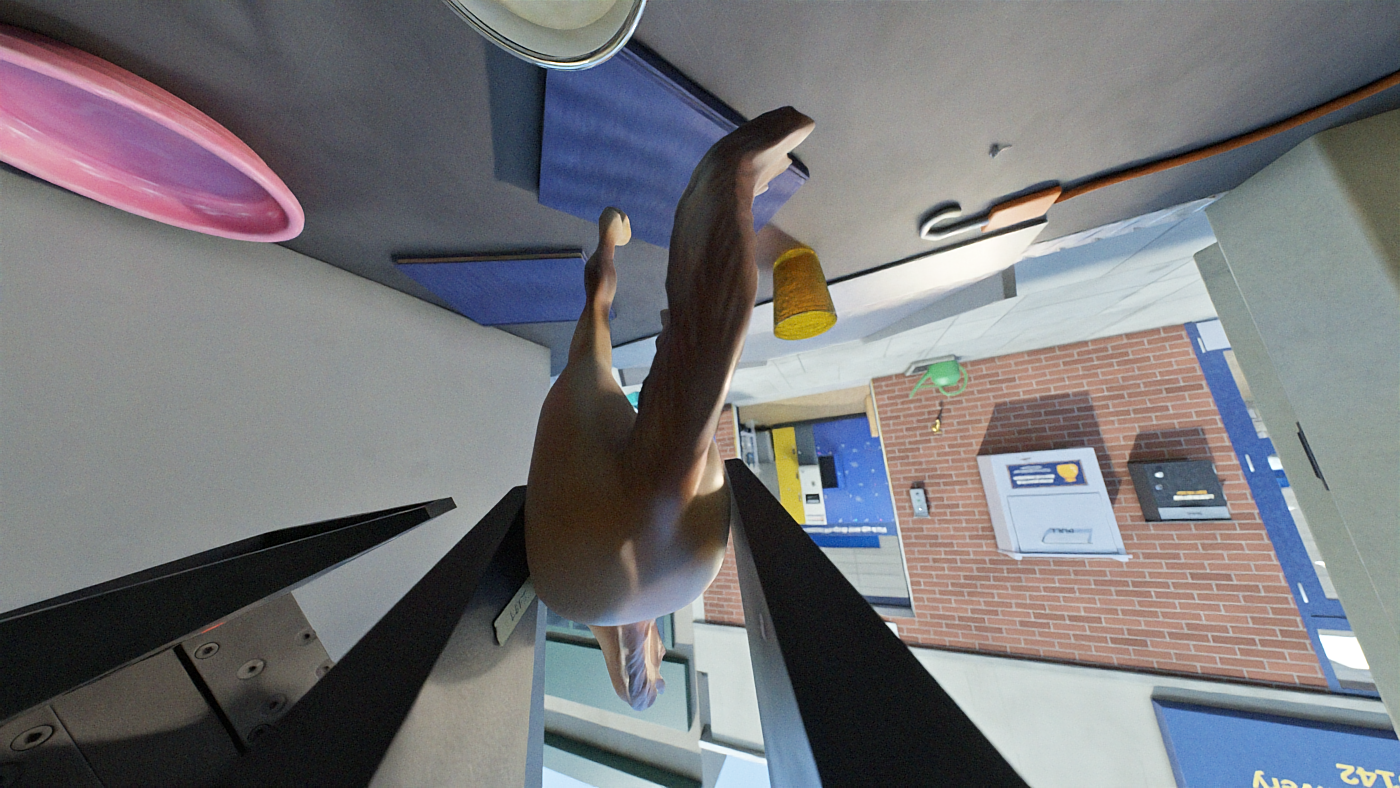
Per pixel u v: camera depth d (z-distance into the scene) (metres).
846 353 2.382
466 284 0.340
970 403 2.823
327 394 0.292
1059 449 2.543
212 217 0.229
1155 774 2.119
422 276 0.322
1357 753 1.791
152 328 0.220
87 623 0.073
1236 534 2.127
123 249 0.215
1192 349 2.330
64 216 0.199
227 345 0.247
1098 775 2.217
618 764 3.561
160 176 0.208
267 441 0.257
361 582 0.294
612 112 0.193
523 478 0.458
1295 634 1.979
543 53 0.108
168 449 0.219
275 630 0.121
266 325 0.266
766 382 3.004
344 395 0.302
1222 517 2.078
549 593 0.065
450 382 0.388
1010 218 0.317
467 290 0.350
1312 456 0.306
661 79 0.181
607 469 0.055
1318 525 0.332
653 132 0.206
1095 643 2.313
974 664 2.561
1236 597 2.090
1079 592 2.383
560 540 0.056
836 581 0.056
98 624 0.073
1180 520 2.151
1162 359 2.384
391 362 0.338
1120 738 2.201
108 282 0.209
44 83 0.160
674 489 0.052
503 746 0.060
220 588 0.083
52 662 0.070
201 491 0.228
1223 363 2.267
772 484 6.484
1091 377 2.528
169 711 0.097
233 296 0.253
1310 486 0.334
